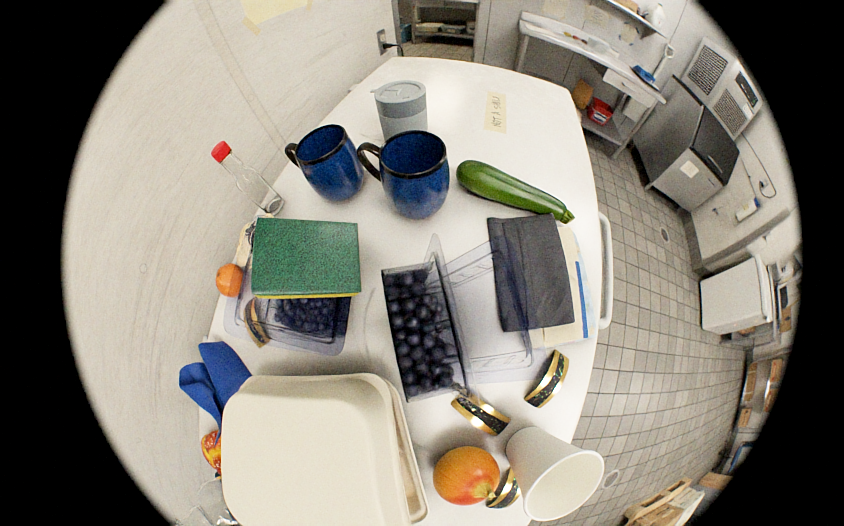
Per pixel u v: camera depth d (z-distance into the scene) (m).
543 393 0.219
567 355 0.247
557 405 0.223
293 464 0.108
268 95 0.313
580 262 0.278
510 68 1.561
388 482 0.118
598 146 1.596
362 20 0.423
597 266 0.289
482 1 0.958
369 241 0.309
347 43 0.440
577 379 0.233
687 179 0.950
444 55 2.290
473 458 0.166
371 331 0.266
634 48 0.709
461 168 0.295
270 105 0.334
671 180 1.087
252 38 0.180
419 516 0.144
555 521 0.565
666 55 0.500
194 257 0.268
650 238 1.247
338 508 0.085
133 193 0.100
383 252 0.303
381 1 0.423
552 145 0.381
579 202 0.330
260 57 0.232
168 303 0.206
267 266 0.148
